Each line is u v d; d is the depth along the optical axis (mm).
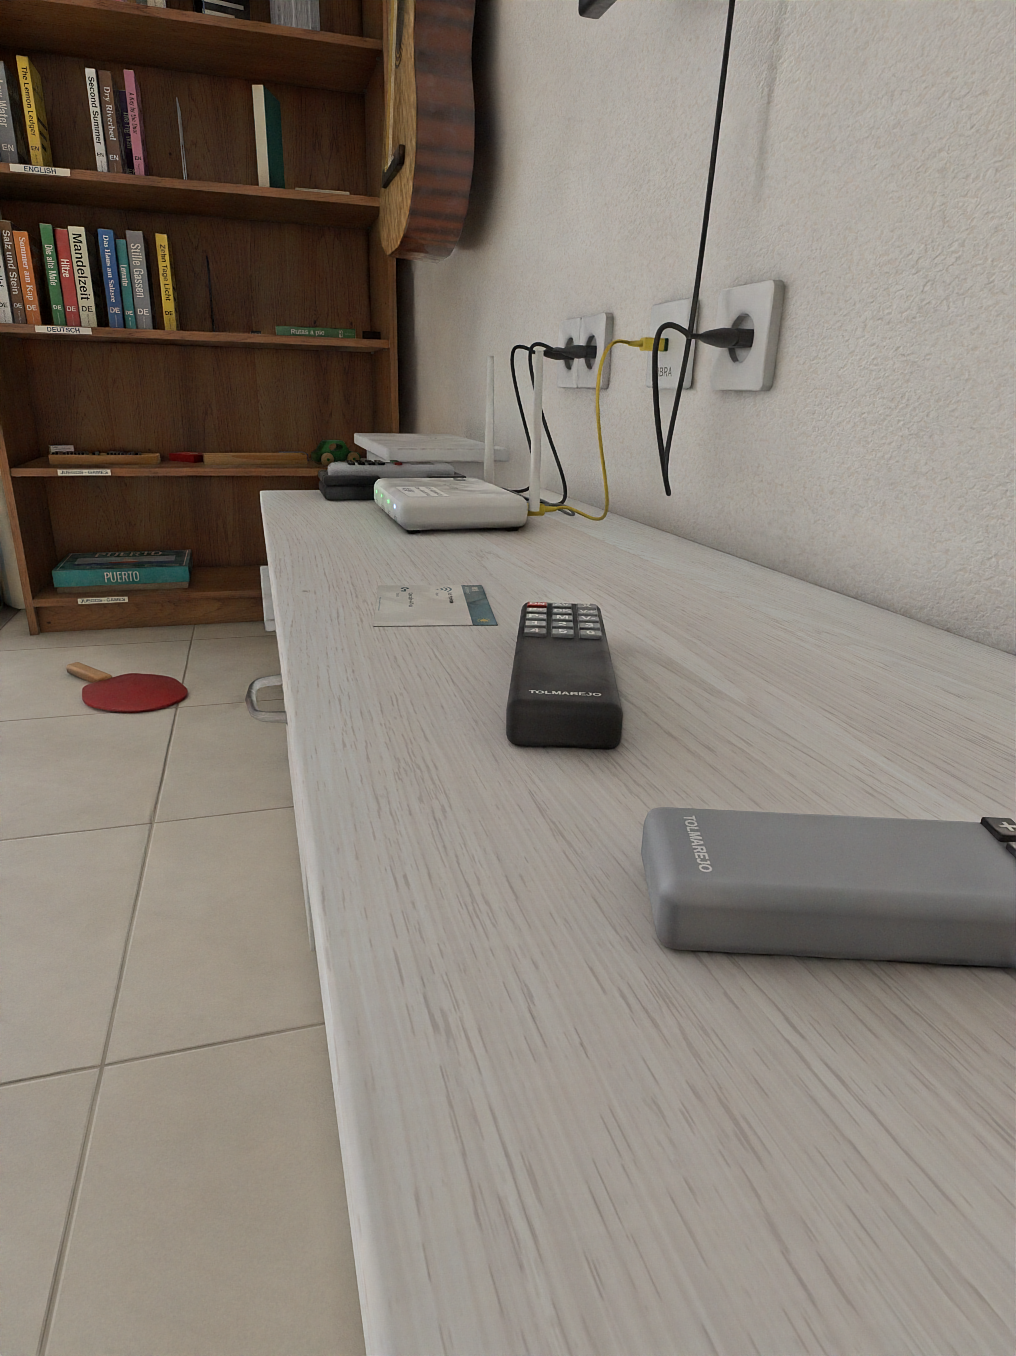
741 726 349
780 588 604
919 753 327
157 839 1094
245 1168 639
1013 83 439
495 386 1391
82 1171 633
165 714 1506
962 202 475
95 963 859
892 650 461
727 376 701
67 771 1277
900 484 537
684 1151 152
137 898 969
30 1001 804
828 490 605
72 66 1862
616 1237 136
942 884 203
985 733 349
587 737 317
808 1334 123
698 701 376
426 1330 122
